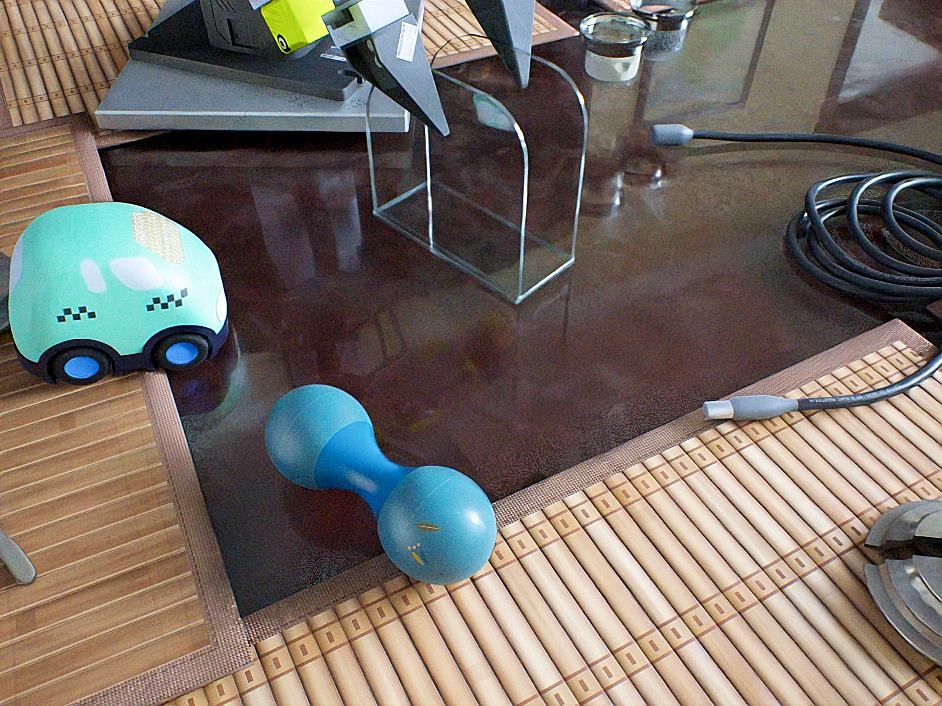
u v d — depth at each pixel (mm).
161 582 342
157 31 638
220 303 422
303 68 597
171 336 411
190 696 309
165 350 414
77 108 610
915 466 386
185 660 315
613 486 377
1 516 364
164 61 614
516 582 343
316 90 583
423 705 307
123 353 407
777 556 352
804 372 427
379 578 344
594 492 374
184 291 403
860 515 367
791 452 391
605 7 743
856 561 351
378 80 418
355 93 590
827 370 428
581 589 341
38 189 538
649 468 384
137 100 582
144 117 573
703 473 382
